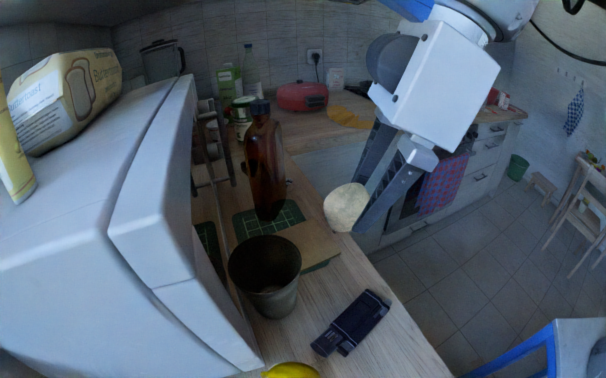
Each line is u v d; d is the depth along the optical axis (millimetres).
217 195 470
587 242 1245
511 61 1760
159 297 103
